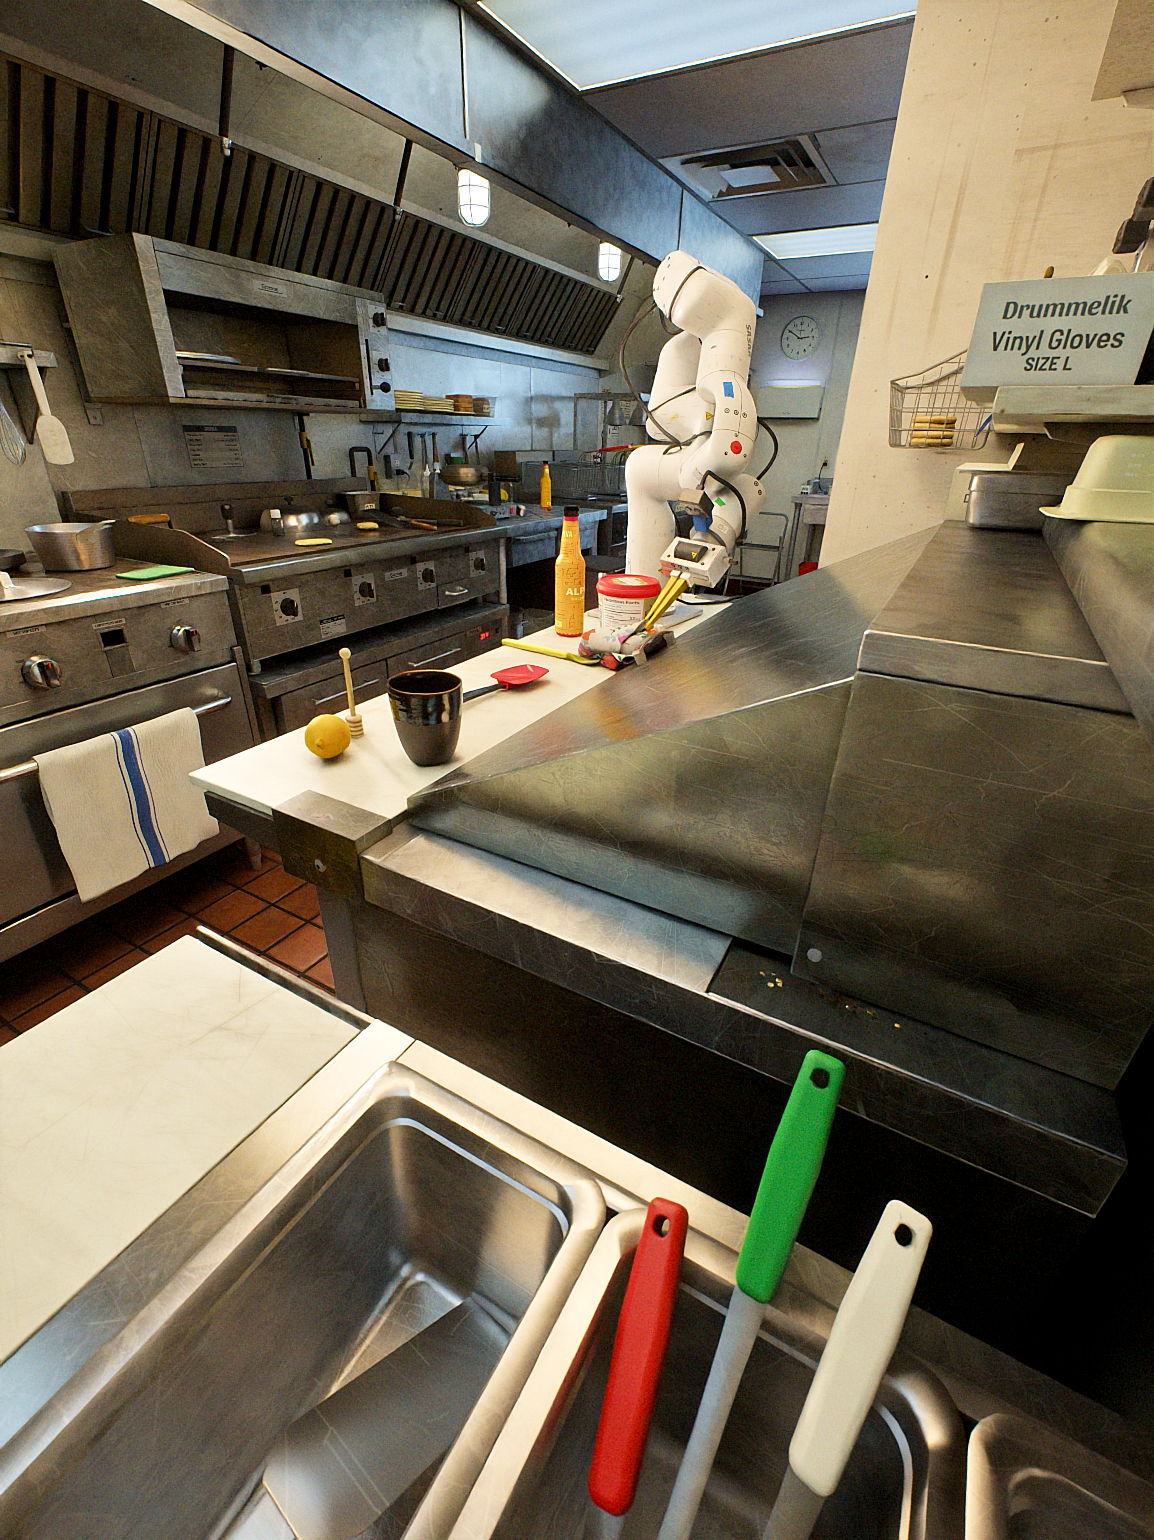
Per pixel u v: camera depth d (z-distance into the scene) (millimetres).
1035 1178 400
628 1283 336
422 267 2902
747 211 3209
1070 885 376
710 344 1104
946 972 432
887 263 1388
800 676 467
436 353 3343
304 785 710
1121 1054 398
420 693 701
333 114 2090
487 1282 447
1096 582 390
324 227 2491
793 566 5737
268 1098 435
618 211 2552
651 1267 334
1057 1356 840
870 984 463
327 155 2243
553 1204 390
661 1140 561
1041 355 551
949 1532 262
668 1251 335
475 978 603
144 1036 477
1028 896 389
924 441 1378
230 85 1571
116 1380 300
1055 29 1159
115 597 1503
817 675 449
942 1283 469
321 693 2093
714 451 1046
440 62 1708
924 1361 313
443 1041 672
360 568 2163
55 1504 283
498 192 2754
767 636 731
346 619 2163
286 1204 371
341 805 666
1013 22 1179
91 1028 482
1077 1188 389
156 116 1862
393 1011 696
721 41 1854
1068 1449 284
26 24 1546
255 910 1946
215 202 2132
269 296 2051
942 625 390
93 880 1536
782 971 496
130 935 1839
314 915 1933
